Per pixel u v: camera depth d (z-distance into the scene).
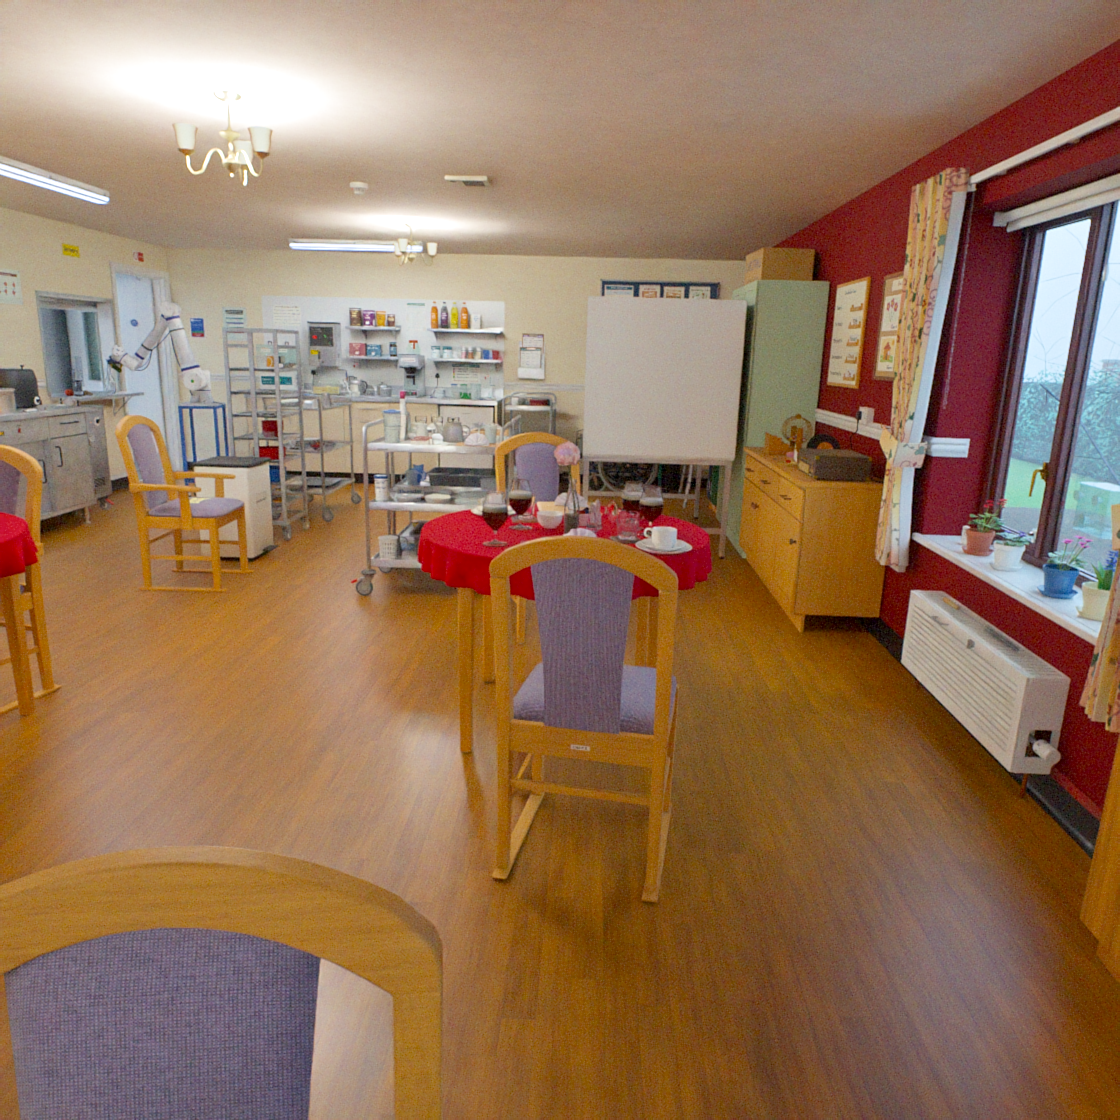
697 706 3.401
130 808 2.539
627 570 1.917
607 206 5.579
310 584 4.981
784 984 1.900
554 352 8.821
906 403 3.687
